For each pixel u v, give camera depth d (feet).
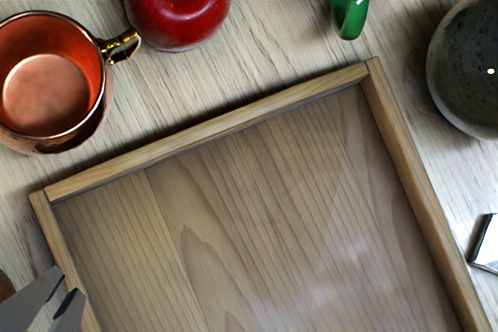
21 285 2.698
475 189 2.843
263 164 2.758
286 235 2.750
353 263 2.762
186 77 2.785
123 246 2.703
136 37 2.527
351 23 2.584
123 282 2.696
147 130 2.763
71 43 2.710
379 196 2.784
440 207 2.679
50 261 2.710
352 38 2.633
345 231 2.767
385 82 2.690
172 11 2.581
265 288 2.733
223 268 2.726
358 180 2.781
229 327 2.715
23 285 2.698
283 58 2.817
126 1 2.640
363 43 2.843
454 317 2.779
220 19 2.639
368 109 2.800
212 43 2.800
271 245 2.744
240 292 2.725
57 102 2.742
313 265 2.751
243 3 2.818
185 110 2.778
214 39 2.802
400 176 2.778
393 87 2.842
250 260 2.735
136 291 2.698
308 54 2.825
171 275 2.710
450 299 2.778
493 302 2.823
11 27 2.607
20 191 2.717
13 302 1.977
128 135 2.757
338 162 2.780
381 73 2.691
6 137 2.475
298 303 2.739
